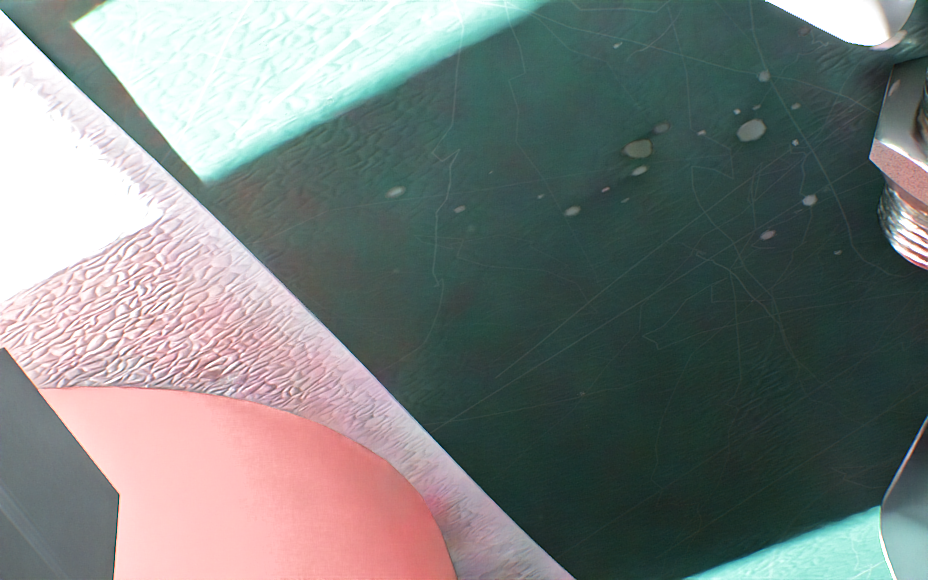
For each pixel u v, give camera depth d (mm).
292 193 277
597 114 278
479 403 328
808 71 281
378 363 313
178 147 265
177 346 297
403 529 314
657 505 366
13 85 247
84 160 261
